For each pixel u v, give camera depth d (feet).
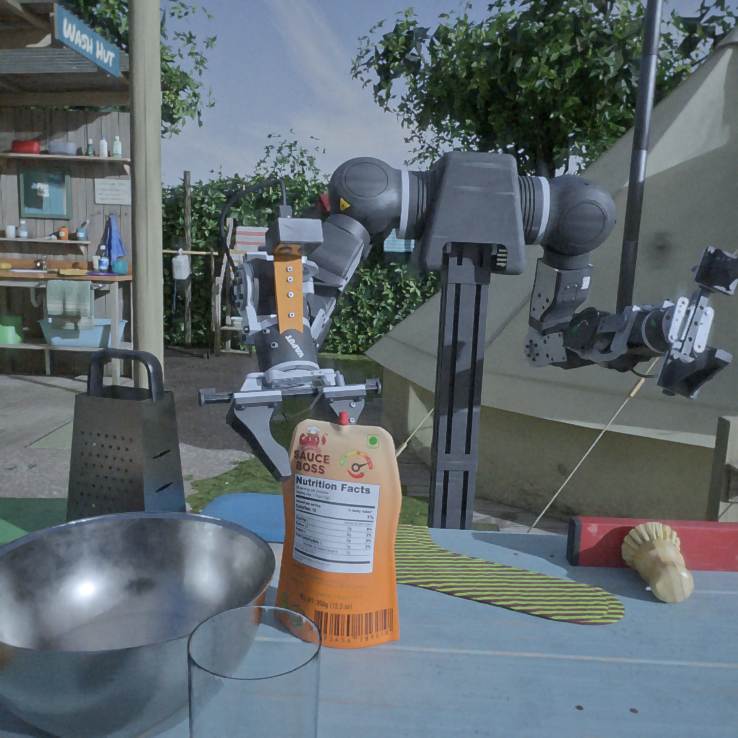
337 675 1.837
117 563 1.978
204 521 1.986
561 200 3.124
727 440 6.294
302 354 2.080
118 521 1.975
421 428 12.061
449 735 1.625
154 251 5.584
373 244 3.306
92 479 2.257
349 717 1.673
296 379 2.073
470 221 3.094
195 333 24.914
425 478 11.208
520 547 2.702
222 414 14.970
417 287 24.278
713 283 2.565
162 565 2.004
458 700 1.754
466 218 3.091
